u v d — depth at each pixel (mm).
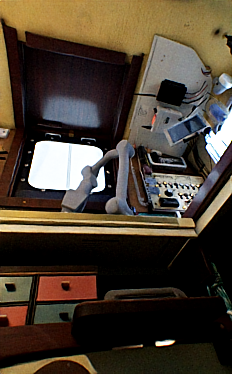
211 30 1201
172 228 780
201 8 1155
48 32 1198
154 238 813
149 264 954
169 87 1350
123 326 481
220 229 841
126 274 917
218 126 1418
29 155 1428
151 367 484
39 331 473
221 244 830
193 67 1298
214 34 1210
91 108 1591
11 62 1244
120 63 1308
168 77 1353
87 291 666
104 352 483
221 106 1335
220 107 1348
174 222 776
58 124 1650
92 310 411
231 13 1158
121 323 463
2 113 1440
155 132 1598
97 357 475
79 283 678
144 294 698
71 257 843
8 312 589
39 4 1124
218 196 721
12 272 664
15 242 736
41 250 787
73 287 666
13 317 584
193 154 1629
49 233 661
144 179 1403
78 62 1379
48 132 1632
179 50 1254
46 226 681
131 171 1471
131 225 742
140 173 1460
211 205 751
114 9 1159
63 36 1218
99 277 902
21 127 1517
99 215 730
